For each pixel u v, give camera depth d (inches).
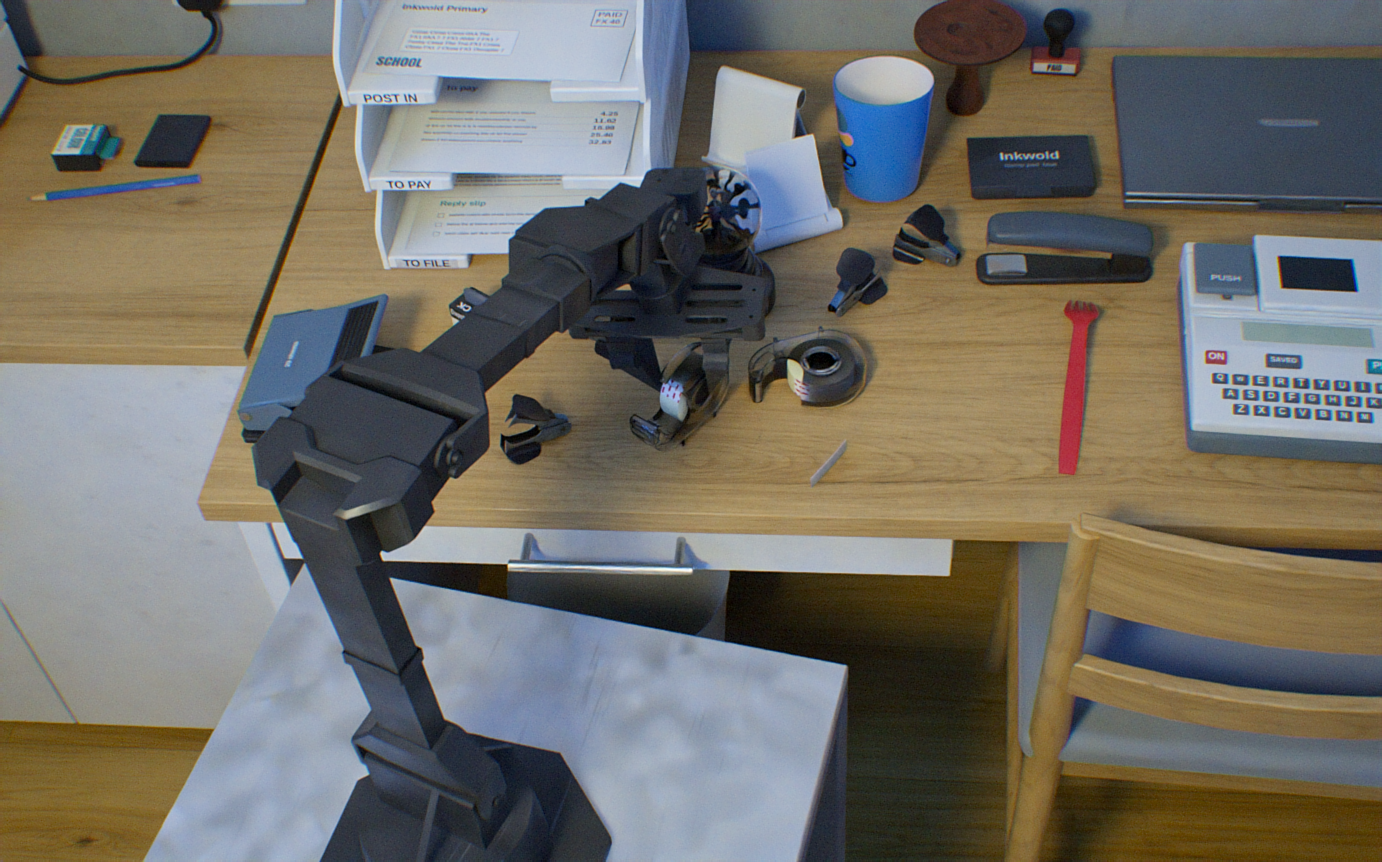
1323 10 64.53
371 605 36.84
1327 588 45.07
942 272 57.48
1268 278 52.22
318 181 63.44
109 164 65.13
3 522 67.71
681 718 50.77
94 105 67.92
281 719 51.79
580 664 52.40
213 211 62.66
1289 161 58.82
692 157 62.80
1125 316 55.38
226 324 58.30
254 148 65.16
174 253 61.14
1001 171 59.86
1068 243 55.22
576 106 58.39
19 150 66.18
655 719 50.81
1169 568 46.21
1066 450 51.35
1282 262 52.65
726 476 51.84
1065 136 60.96
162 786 79.67
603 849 47.56
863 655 81.90
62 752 81.40
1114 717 57.44
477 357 38.34
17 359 58.96
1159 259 57.14
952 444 52.07
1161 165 59.17
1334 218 57.92
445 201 61.05
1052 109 63.22
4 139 66.76
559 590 78.20
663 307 47.89
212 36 69.00
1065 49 64.51
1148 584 47.14
